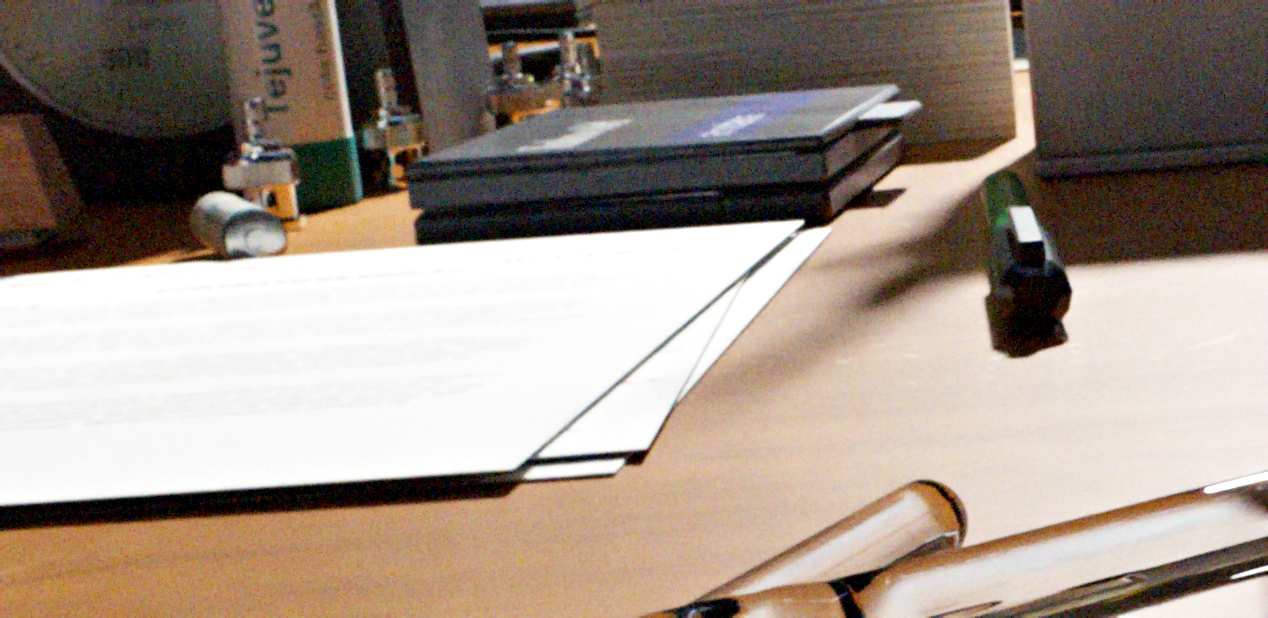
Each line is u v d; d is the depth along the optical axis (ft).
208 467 1.104
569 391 1.207
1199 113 1.921
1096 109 1.918
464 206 1.786
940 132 2.231
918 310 1.412
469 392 1.223
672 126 1.898
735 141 1.771
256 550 0.993
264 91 2.064
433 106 2.288
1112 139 1.923
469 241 1.789
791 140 1.768
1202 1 1.904
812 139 1.767
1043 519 0.949
